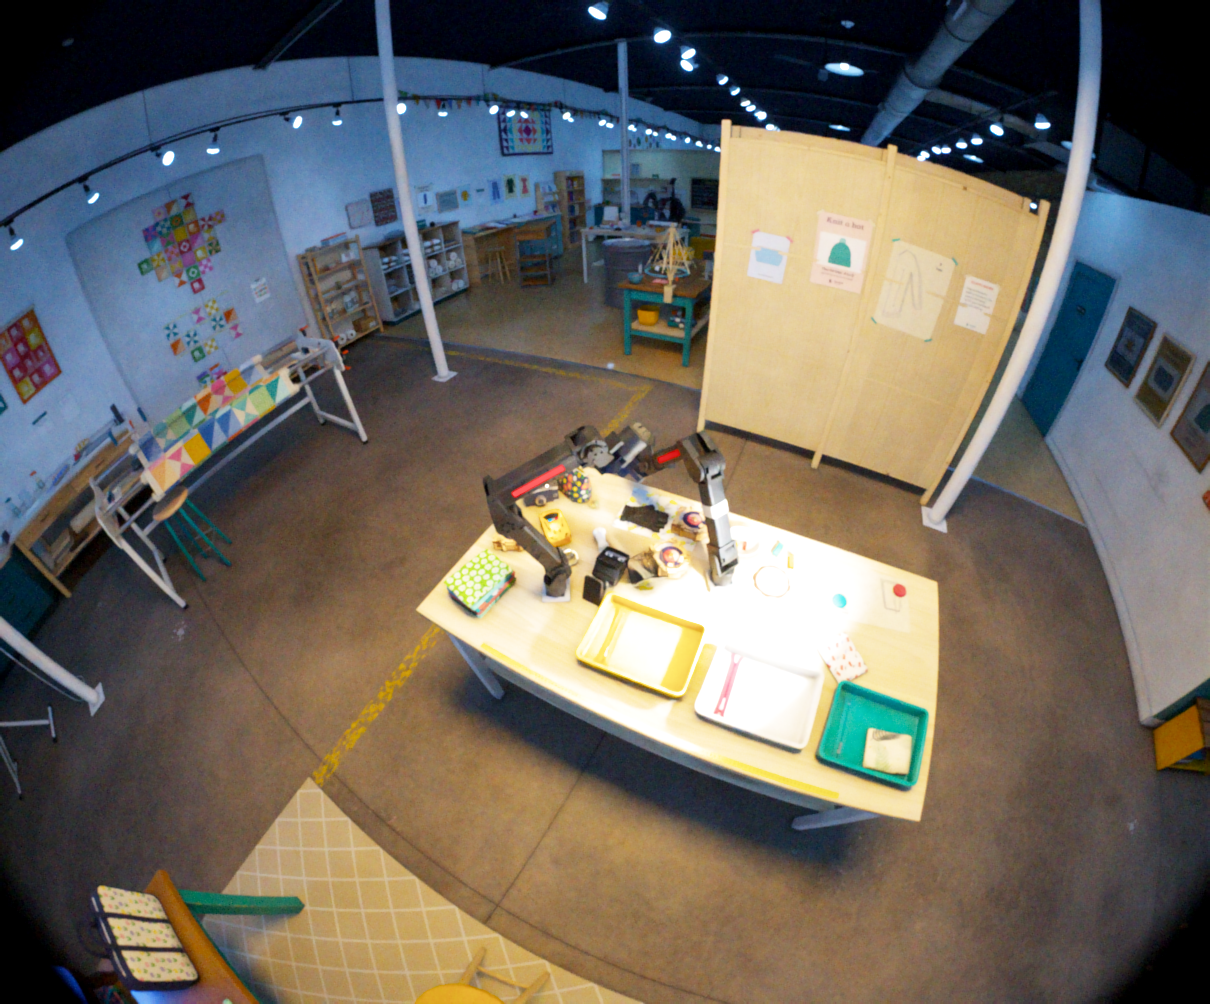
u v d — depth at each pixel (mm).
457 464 2914
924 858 973
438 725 1591
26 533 1320
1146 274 1245
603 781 1430
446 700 1682
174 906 354
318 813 1208
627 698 957
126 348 2310
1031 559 2008
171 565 2180
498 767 1468
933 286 1632
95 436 2197
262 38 1531
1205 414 809
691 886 1089
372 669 1772
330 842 1122
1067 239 939
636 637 1078
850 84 4458
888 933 775
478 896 1056
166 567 2162
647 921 994
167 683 1505
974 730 1332
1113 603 1580
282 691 1623
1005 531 2219
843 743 808
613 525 1379
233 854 946
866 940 781
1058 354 2869
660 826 1281
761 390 2605
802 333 2221
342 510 2600
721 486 1056
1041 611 1708
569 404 3440
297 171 3272
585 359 4067
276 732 1456
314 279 3969
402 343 4791
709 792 1370
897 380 2076
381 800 1309
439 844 1201
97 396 2155
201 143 2048
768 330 2319
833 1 1857
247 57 1720
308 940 757
